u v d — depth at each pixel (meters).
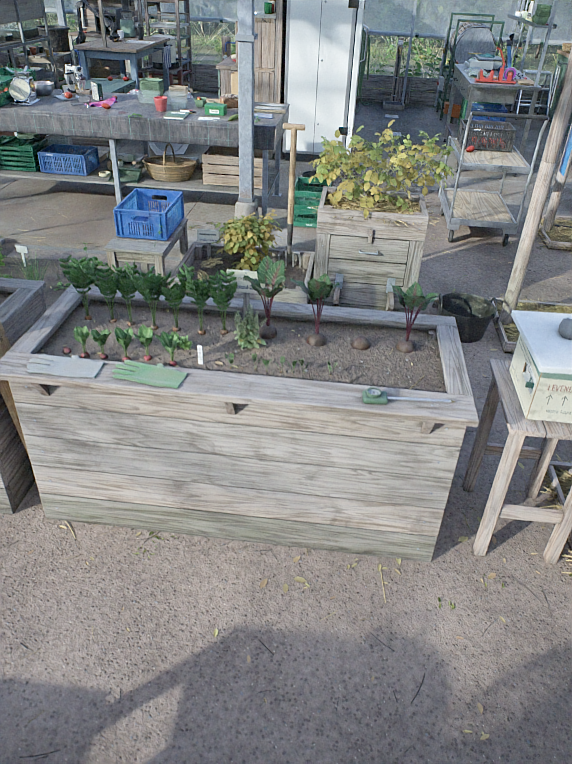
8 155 5.178
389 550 2.224
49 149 5.211
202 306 2.147
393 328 2.297
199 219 5.080
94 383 1.845
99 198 5.410
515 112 9.537
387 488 2.052
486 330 3.697
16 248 4.059
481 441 2.396
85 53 7.291
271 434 1.974
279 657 1.910
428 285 4.194
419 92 9.668
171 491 2.177
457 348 2.099
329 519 2.168
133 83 7.218
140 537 2.279
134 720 1.734
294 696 1.810
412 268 3.444
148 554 2.216
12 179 5.761
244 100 4.311
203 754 1.667
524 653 1.953
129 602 2.049
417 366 2.081
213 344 2.153
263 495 2.137
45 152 5.039
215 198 5.541
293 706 1.786
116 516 2.284
